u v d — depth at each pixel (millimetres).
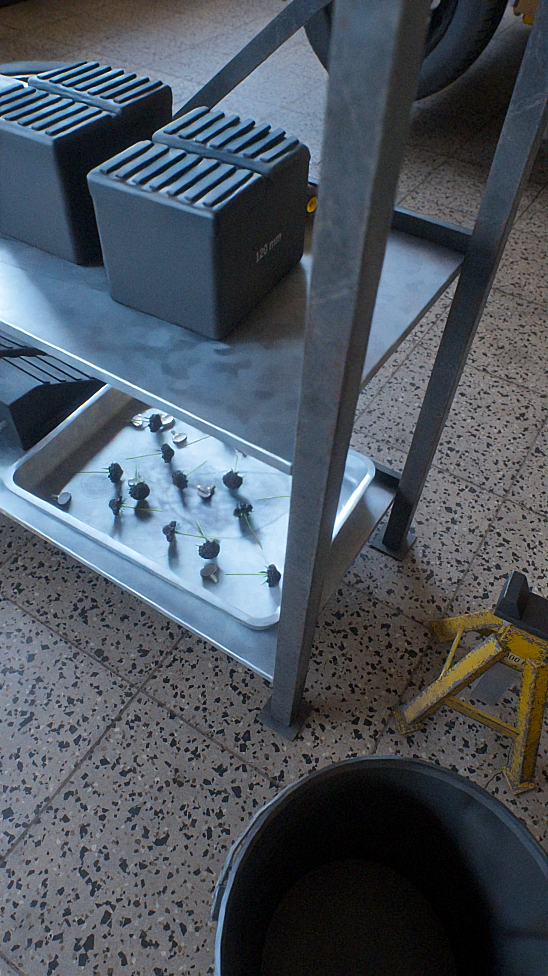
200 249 485
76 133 538
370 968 678
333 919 704
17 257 621
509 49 2643
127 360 531
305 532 513
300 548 532
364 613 951
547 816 784
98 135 558
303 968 675
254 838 541
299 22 615
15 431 934
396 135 288
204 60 2411
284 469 473
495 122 2150
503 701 874
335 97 277
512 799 795
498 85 2373
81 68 619
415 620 947
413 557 1019
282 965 676
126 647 901
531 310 1464
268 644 784
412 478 894
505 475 1138
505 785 805
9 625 915
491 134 2086
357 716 853
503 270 1567
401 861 713
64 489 920
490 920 618
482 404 1255
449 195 1804
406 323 579
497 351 1363
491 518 1075
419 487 899
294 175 543
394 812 646
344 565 861
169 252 502
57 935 688
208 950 686
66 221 577
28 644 898
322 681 882
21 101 563
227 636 788
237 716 846
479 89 2339
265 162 513
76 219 578
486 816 573
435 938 697
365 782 603
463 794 577
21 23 2595
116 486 928
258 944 653
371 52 257
